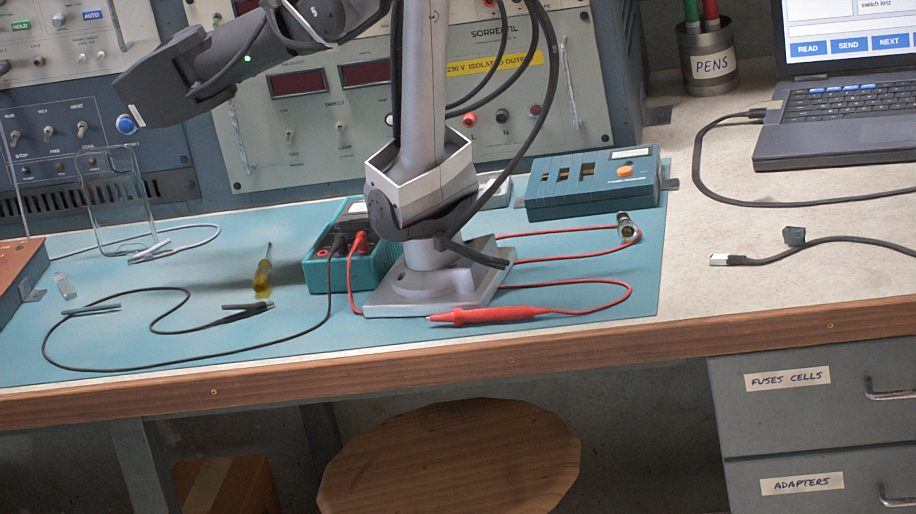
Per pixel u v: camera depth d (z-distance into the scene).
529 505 2.165
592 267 2.105
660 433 2.869
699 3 2.583
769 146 2.263
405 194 2.025
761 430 2.020
